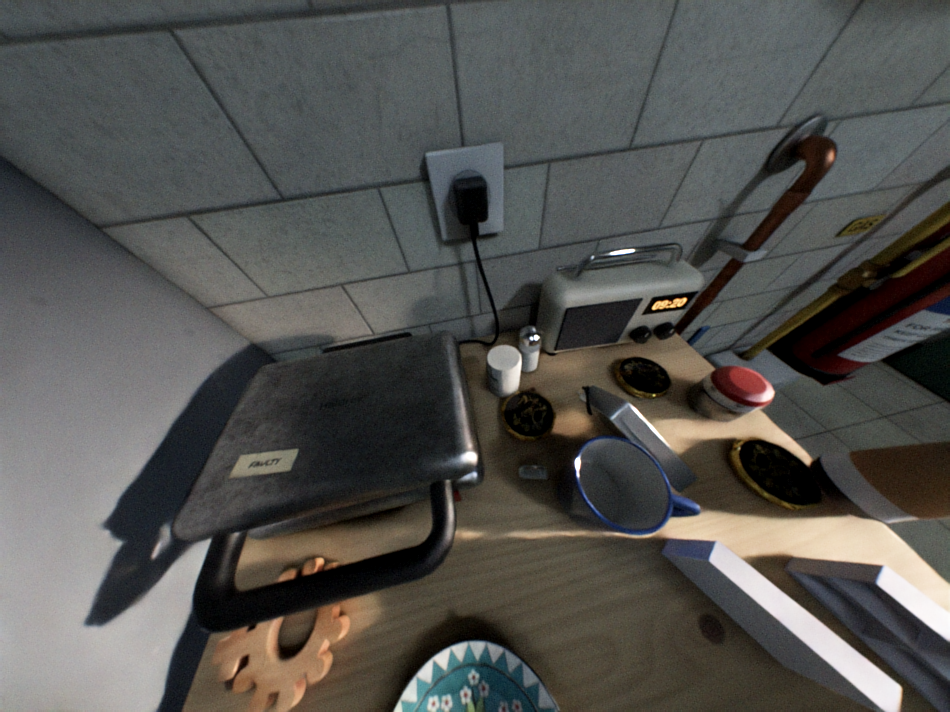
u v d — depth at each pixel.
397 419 0.217
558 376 0.370
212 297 0.291
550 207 0.290
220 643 0.204
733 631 0.195
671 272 0.299
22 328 0.170
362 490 0.186
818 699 0.172
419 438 0.203
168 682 0.203
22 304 0.172
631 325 0.341
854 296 0.639
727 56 0.217
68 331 0.190
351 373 0.257
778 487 0.245
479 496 0.272
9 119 0.166
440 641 0.203
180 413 0.250
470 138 0.225
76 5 0.141
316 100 0.188
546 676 0.187
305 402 0.237
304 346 0.381
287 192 0.228
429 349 0.271
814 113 0.269
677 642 0.193
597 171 0.270
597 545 0.236
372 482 0.186
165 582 0.213
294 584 0.166
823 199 0.366
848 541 0.224
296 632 0.213
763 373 0.669
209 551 0.177
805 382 1.131
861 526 0.230
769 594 0.162
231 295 0.294
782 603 0.159
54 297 0.186
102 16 0.145
